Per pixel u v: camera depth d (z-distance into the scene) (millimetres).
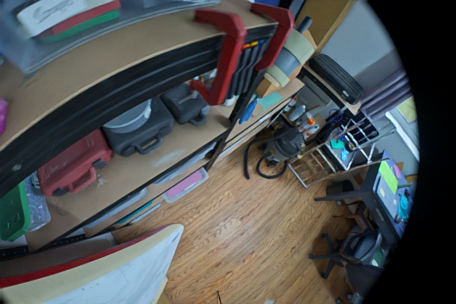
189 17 154
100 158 400
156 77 143
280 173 1480
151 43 126
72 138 135
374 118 817
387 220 632
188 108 471
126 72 117
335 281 973
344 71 882
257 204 1390
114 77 114
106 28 149
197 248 1238
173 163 452
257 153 1612
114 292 235
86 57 122
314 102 1256
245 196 1426
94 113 132
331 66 882
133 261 295
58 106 100
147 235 458
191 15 157
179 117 463
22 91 109
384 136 762
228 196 1431
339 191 1192
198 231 1302
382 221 674
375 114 804
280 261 1144
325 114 1419
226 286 1081
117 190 418
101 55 122
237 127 710
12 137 87
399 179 715
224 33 140
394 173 742
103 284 202
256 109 739
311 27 849
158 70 137
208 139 484
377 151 989
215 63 176
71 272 176
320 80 901
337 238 1171
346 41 831
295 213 1330
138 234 1286
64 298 132
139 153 428
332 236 1188
